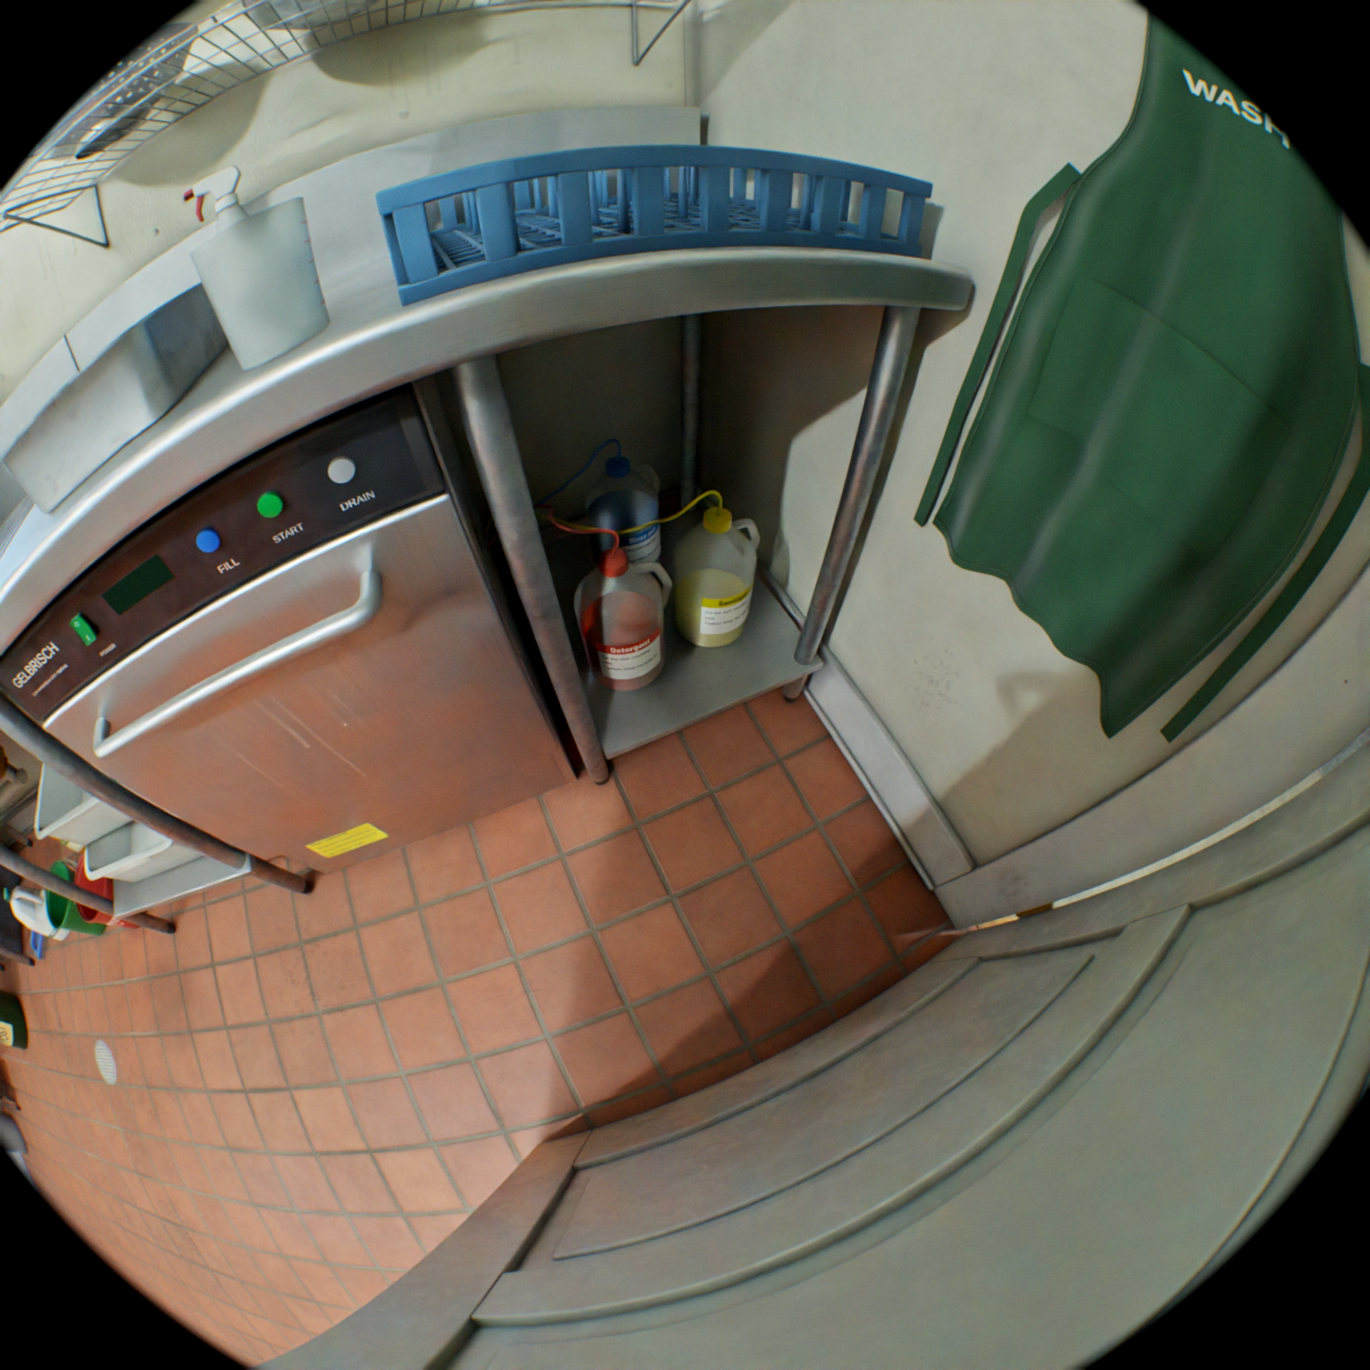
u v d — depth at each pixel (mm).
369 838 828
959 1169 181
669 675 971
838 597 909
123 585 261
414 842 917
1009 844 655
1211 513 239
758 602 1067
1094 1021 232
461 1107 650
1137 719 395
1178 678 304
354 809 680
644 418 1090
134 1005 603
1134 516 306
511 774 865
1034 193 239
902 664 798
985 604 580
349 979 774
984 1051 327
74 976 567
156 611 300
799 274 309
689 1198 299
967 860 752
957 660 668
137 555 256
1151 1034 164
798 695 1084
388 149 392
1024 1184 123
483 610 506
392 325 235
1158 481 267
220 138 215
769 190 286
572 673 674
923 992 617
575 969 819
